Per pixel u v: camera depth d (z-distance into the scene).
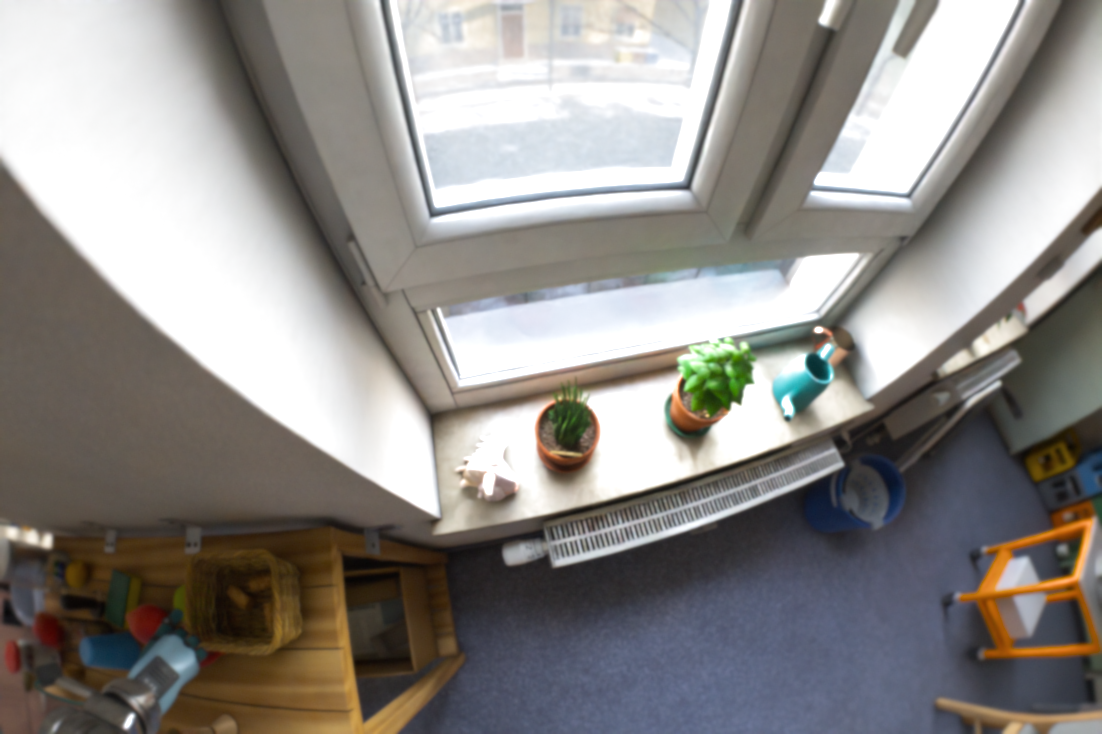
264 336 0.233
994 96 0.266
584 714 0.891
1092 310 0.721
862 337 0.784
